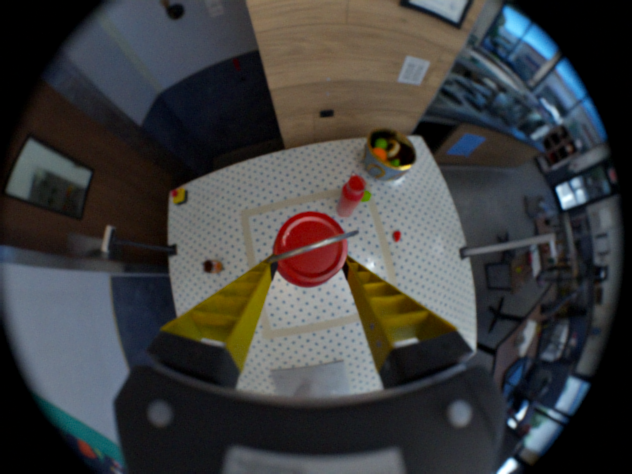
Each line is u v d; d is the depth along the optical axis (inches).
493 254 52.70
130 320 19.10
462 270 22.75
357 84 17.70
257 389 21.30
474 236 55.07
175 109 35.31
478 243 54.37
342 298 23.49
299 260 4.42
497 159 48.55
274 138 66.78
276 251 4.38
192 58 21.64
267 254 25.12
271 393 21.09
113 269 18.04
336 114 23.95
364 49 11.70
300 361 22.08
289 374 21.15
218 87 34.67
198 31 14.62
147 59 14.22
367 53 12.27
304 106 21.45
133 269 23.17
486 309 48.60
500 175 59.48
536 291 44.05
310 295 23.81
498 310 46.58
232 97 40.39
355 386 20.71
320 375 20.91
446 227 24.26
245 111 48.13
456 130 34.73
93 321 11.09
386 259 24.04
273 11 6.30
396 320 2.30
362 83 17.47
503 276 50.11
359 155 27.26
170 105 32.82
